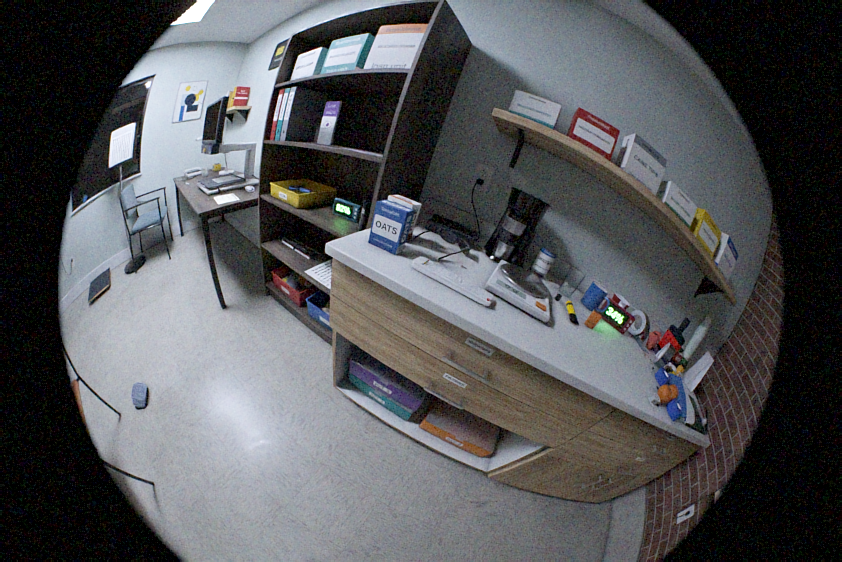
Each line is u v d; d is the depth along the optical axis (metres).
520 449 0.690
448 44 0.468
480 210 0.920
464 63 0.623
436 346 0.544
